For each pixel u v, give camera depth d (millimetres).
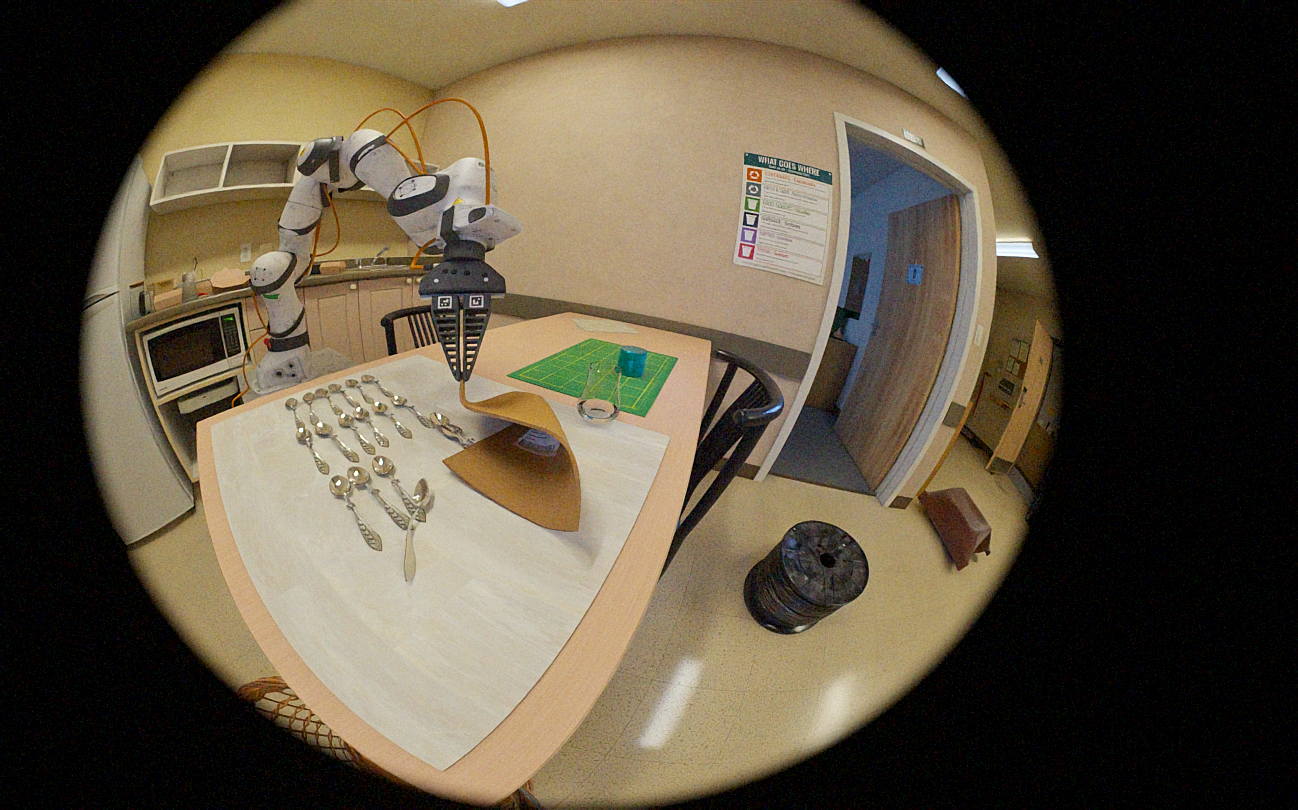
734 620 579
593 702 91
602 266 1359
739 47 593
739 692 298
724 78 742
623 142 1098
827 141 669
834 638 357
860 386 1593
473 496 288
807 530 692
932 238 708
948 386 659
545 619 163
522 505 282
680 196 1093
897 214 1036
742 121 823
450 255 359
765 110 743
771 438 1224
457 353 363
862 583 404
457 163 368
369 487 252
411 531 225
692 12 454
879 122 441
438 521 245
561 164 1263
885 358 1309
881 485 1034
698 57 727
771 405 448
